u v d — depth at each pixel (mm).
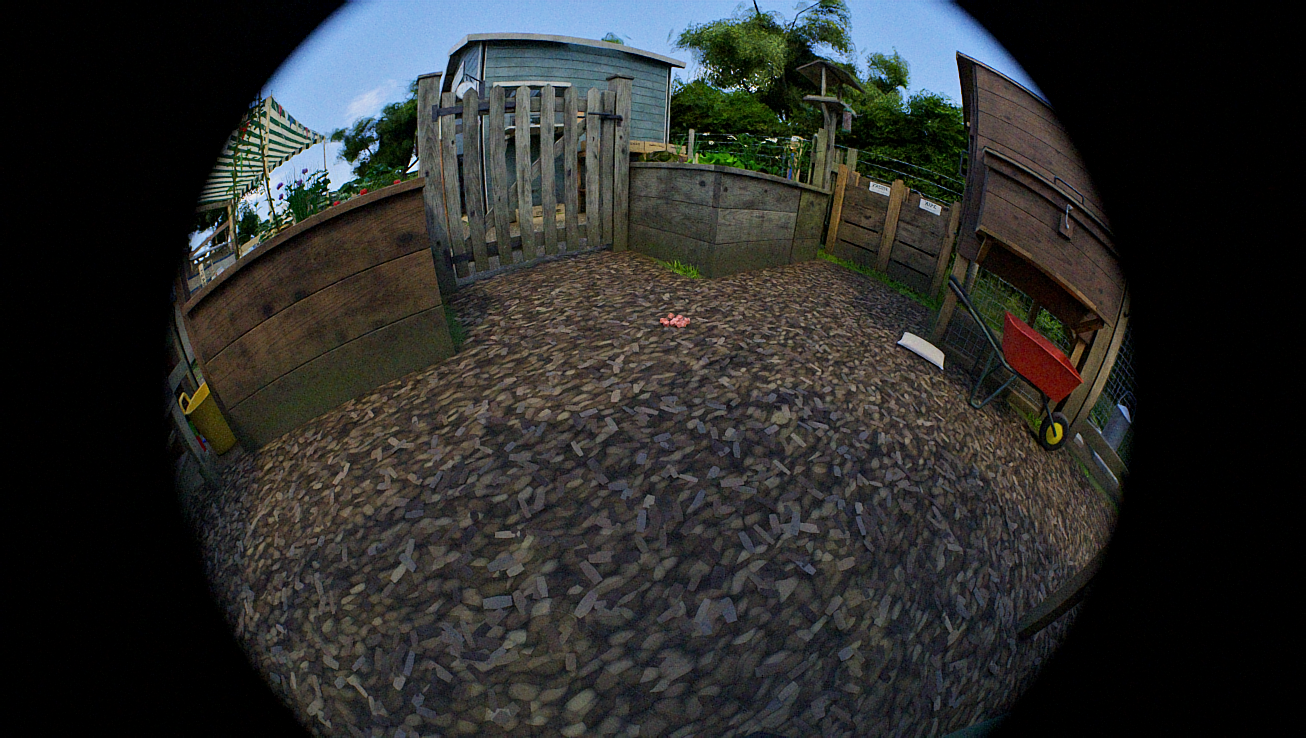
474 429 681
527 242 1517
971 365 997
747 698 288
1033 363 550
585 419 727
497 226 1368
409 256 687
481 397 772
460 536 470
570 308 1208
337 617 270
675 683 314
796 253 1970
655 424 726
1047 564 267
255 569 227
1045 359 495
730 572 455
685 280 1510
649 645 361
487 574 424
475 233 1314
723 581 442
